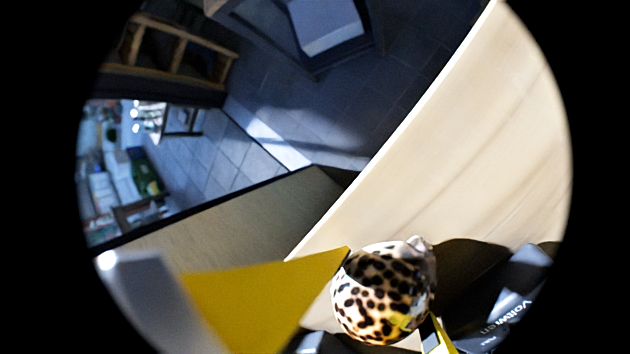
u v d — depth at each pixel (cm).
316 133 100.8
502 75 6.5
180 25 93.3
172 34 67.3
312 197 73.6
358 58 84.1
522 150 6.8
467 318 7.3
